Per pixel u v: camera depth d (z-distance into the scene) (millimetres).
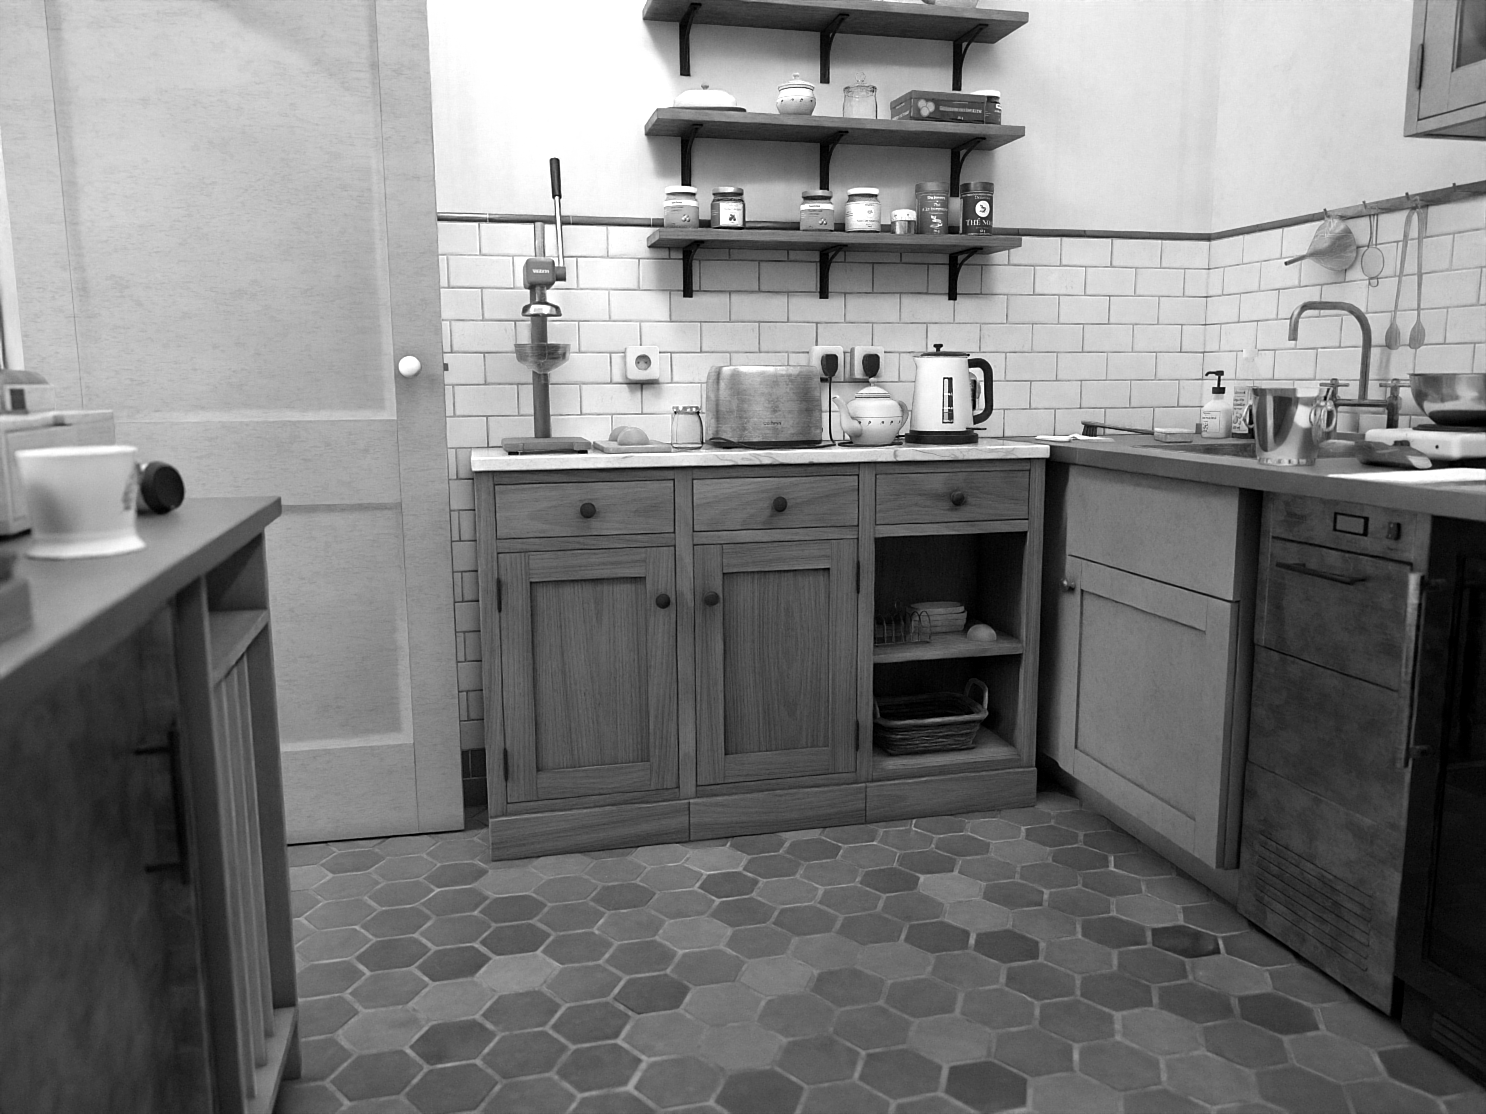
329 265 2483
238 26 2379
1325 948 2023
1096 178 3040
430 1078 1769
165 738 1241
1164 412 3186
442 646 2651
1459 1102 1697
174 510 1473
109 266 2396
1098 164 3036
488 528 2458
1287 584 2075
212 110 2392
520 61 2658
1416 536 1789
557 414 2794
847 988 2022
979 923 2259
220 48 2378
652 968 2094
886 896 2379
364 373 2530
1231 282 3061
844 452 2611
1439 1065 1788
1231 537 2164
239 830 1545
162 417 2463
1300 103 2790
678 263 2808
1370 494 1792
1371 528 1878
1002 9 2912
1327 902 2013
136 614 929
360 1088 1745
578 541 2509
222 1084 1350
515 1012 1952
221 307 2452
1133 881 2444
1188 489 2287
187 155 2395
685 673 2611
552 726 2564
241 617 1599
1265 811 2163
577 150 2717
